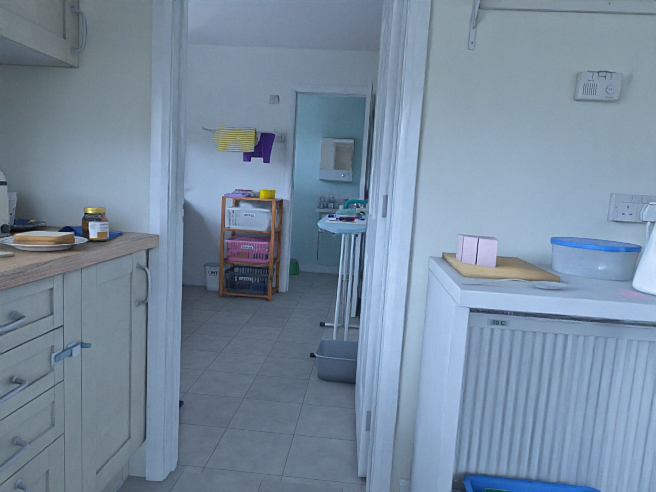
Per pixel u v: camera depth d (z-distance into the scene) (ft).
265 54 15.026
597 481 5.055
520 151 4.970
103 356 4.636
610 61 4.795
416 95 4.934
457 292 3.593
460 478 5.150
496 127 4.961
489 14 4.834
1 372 3.297
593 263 5.047
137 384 5.362
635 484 5.001
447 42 4.899
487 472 5.128
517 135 4.953
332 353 9.796
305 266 19.780
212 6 11.755
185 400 7.813
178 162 5.446
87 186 5.398
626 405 4.909
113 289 4.736
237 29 13.444
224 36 14.184
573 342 4.897
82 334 4.203
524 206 5.034
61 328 3.895
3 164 5.448
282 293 15.703
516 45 4.849
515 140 4.961
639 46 4.757
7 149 5.423
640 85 4.799
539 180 4.990
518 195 5.025
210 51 15.154
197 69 15.255
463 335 3.689
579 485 5.058
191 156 15.611
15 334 3.371
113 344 4.813
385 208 5.554
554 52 4.828
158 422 5.626
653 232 3.788
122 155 5.322
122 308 4.946
